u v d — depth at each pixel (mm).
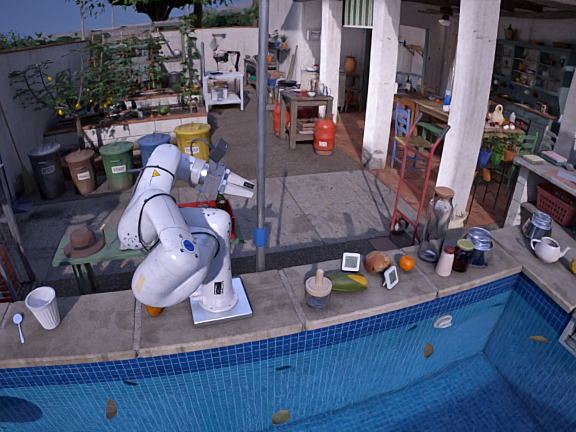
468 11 2388
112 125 4955
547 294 1178
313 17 6711
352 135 5924
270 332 1031
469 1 2342
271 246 3012
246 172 4399
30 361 852
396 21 3689
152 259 660
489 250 1264
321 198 3813
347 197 3848
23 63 3839
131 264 2737
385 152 4513
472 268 1287
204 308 1066
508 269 1275
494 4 2267
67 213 3440
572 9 2619
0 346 871
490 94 6199
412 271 1277
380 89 4069
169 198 722
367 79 7520
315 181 4199
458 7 6873
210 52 9932
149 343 960
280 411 911
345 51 7244
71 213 3442
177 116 5187
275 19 8364
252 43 10124
